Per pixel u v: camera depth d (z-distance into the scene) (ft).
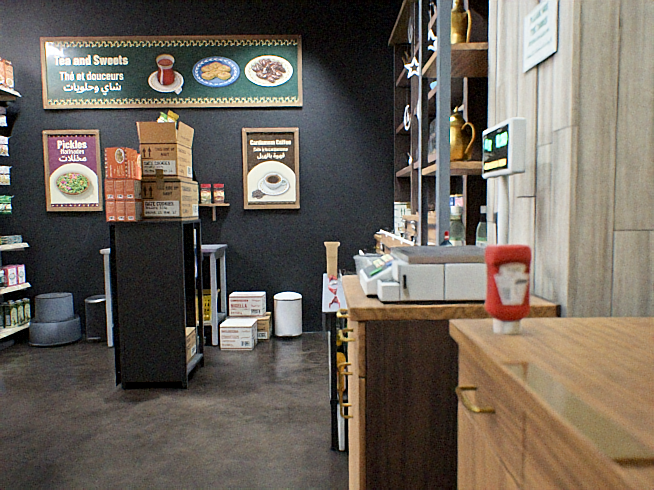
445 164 6.247
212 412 9.734
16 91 15.410
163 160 10.740
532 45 4.728
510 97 5.354
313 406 9.973
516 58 5.175
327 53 15.382
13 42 15.304
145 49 15.321
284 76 15.404
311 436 8.662
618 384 2.301
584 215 4.142
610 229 4.152
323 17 15.304
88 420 9.427
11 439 8.676
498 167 4.620
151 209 10.833
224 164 15.608
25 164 15.572
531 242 4.886
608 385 2.290
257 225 15.752
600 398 2.137
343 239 15.799
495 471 2.908
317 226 15.765
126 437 8.703
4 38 15.294
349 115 15.522
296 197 15.639
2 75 14.504
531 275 4.895
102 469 7.635
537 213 4.763
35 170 15.587
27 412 9.835
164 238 10.780
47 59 15.325
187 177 11.443
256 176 15.619
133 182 10.543
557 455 2.119
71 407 10.061
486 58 6.537
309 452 8.094
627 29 4.043
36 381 11.624
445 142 6.228
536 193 4.781
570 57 4.068
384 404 4.235
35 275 15.825
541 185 4.668
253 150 15.561
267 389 10.942
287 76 15.404
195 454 8.070
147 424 9.222
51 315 14.674
